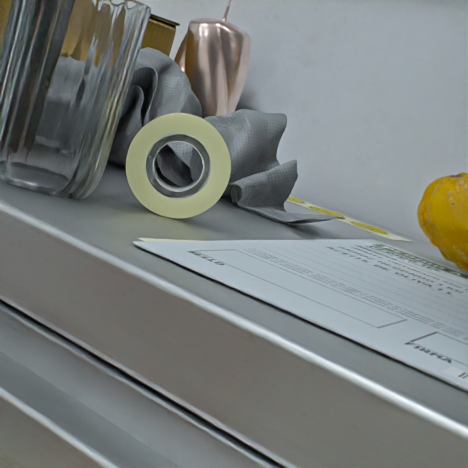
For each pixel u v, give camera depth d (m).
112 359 0.313
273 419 0.272
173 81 0.680
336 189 0.765
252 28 0.827
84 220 0.366
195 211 0.437
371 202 0.744
